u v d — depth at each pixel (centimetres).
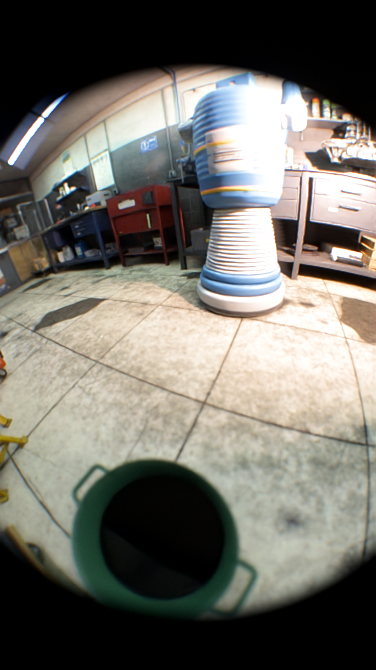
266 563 24.4
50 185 243.5
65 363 87.6
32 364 89.8
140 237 245.8
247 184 63.7
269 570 22.9
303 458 43.4
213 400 63.8
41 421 59.8
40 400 68.5
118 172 195.1
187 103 110.4
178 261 217.4
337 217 96.1
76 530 25.8
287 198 104.8
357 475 34.9
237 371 73.0
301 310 104.1
